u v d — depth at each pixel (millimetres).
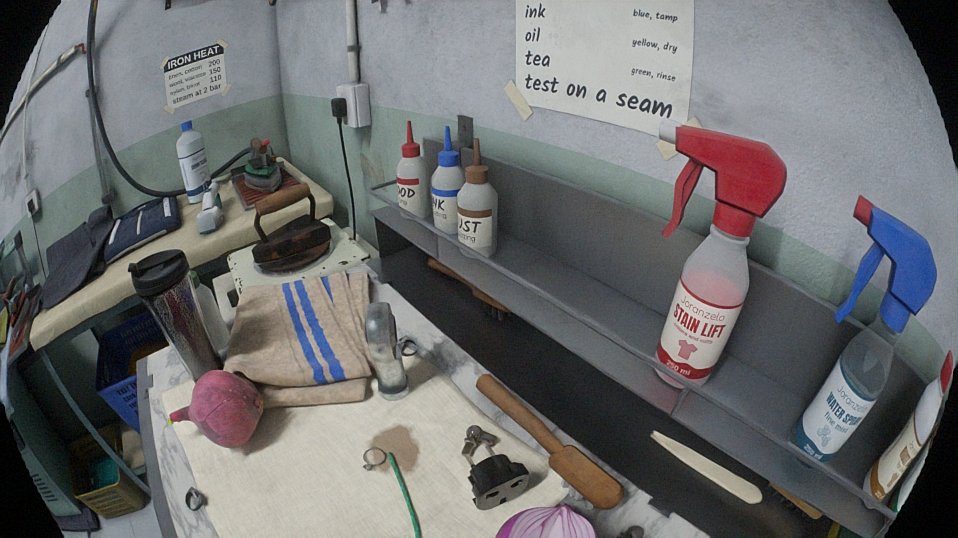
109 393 743
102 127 618
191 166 928
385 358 325
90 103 675
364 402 361
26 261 562
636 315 360
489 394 353
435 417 348
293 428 327
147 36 766
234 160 1136
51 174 652
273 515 245
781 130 221
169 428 299
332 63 804
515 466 257
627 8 281
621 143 353
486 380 364
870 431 169
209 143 1138
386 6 560
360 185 895
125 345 1010
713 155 209
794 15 162
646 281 362
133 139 910
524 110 432
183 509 224
